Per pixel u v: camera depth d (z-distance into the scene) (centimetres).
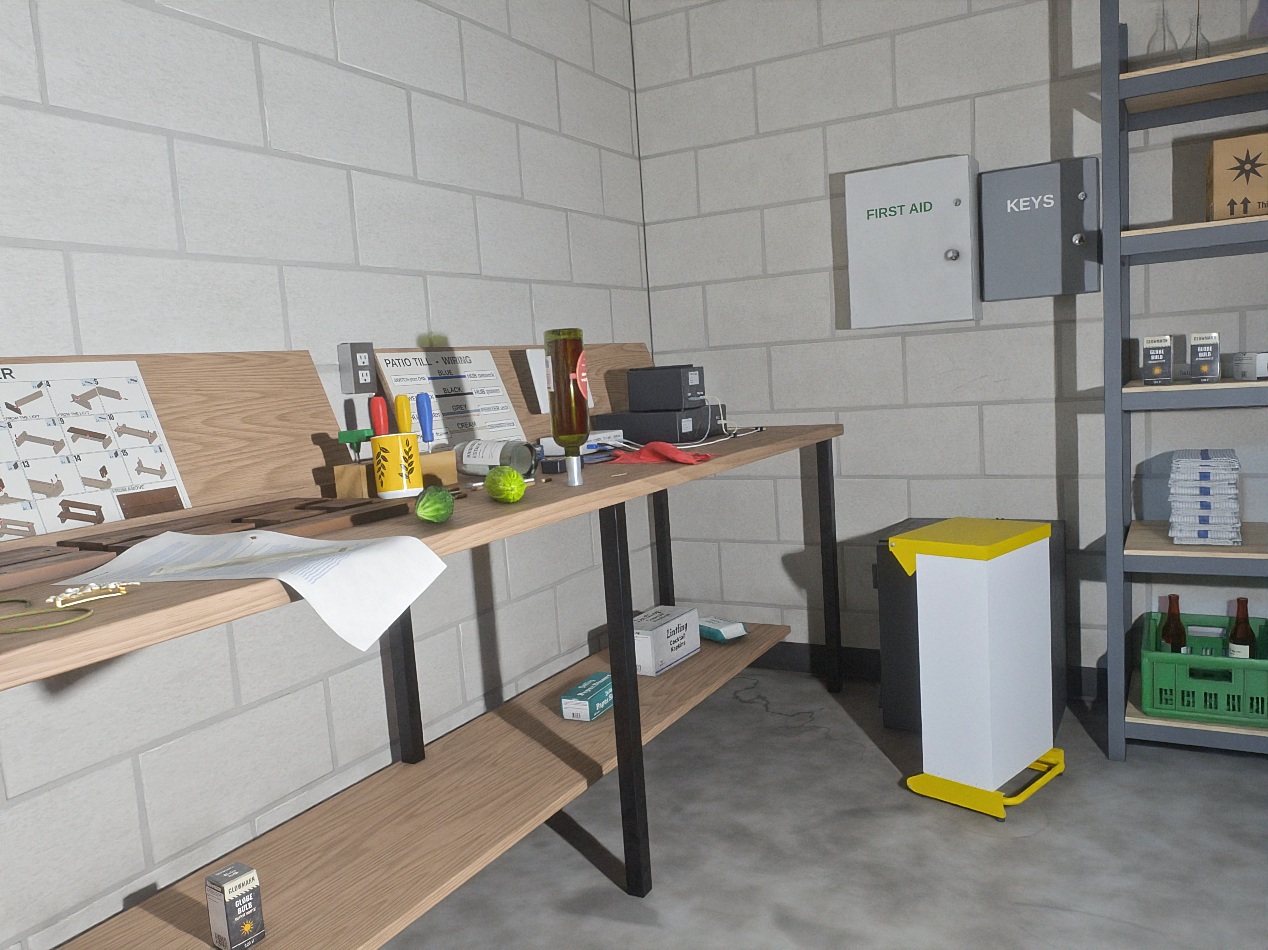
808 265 313.4
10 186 156.8
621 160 326.6
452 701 251.2
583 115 305.9
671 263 336.9
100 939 160.3
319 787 212.5
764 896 195.8
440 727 247.0
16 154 157.6
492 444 207.5
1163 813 218.4
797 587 330.7
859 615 321.3
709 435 286.4
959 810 226.4
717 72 319.5
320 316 212.9
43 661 91.1
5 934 155.9
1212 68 217.0
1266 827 209.2
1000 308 286.9
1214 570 230.4
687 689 263.7
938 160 275.3
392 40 232.2
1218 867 195.0
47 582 122.3
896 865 204.1
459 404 239.9
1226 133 254.0
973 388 293.8
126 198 174.0
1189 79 219.3
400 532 143.4
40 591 116.5
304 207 209.1
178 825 182.7
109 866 171.0
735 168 320.9
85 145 167.5
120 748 172.8
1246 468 262.2
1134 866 197.5
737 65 315.7
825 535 305.2
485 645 262.9
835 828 221.9
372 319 226.5
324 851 185.5
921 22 286.6
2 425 148.7
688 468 209.4
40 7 160.9
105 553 131.0
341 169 218.3
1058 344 280.7
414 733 225.0
